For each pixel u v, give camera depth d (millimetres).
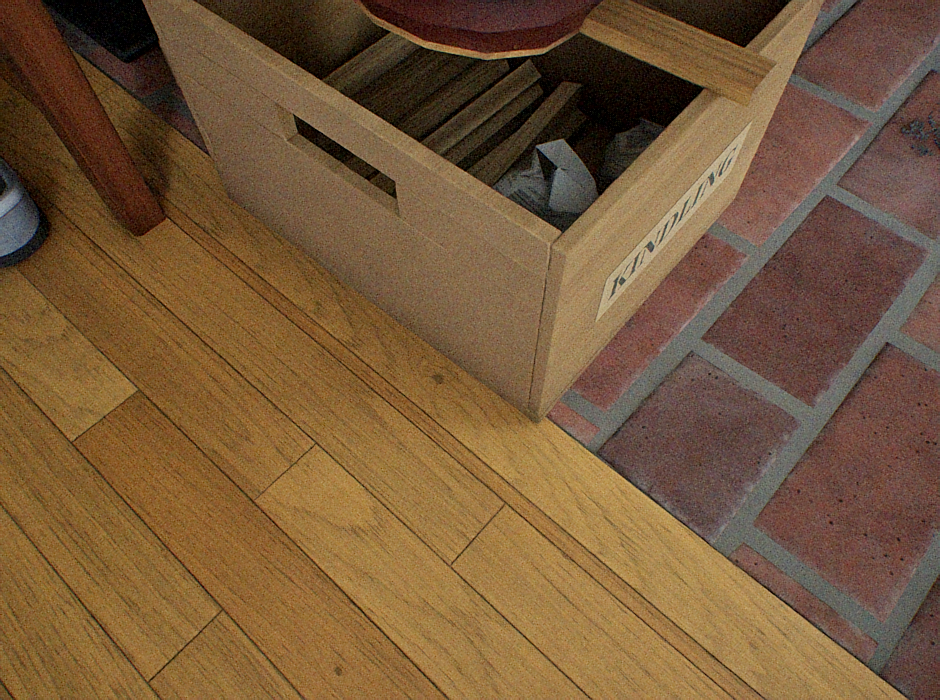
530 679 440
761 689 436
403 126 610
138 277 591
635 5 429
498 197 369
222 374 546
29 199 591
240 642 451
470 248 409
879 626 457
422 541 482
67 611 461
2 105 691
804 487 501
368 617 459
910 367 546
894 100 692
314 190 499
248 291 584
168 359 553
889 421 524
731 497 496
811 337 561
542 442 516
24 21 447
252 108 474
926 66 716
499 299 428
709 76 400
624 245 424
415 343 559
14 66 473
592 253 381
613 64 603
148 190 590
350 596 464
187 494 499
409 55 640
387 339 561
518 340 449
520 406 521
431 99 630
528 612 459
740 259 597
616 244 409
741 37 513
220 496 498
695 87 566
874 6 759
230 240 610
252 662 446
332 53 618
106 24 729
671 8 533
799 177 643
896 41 731
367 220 475
